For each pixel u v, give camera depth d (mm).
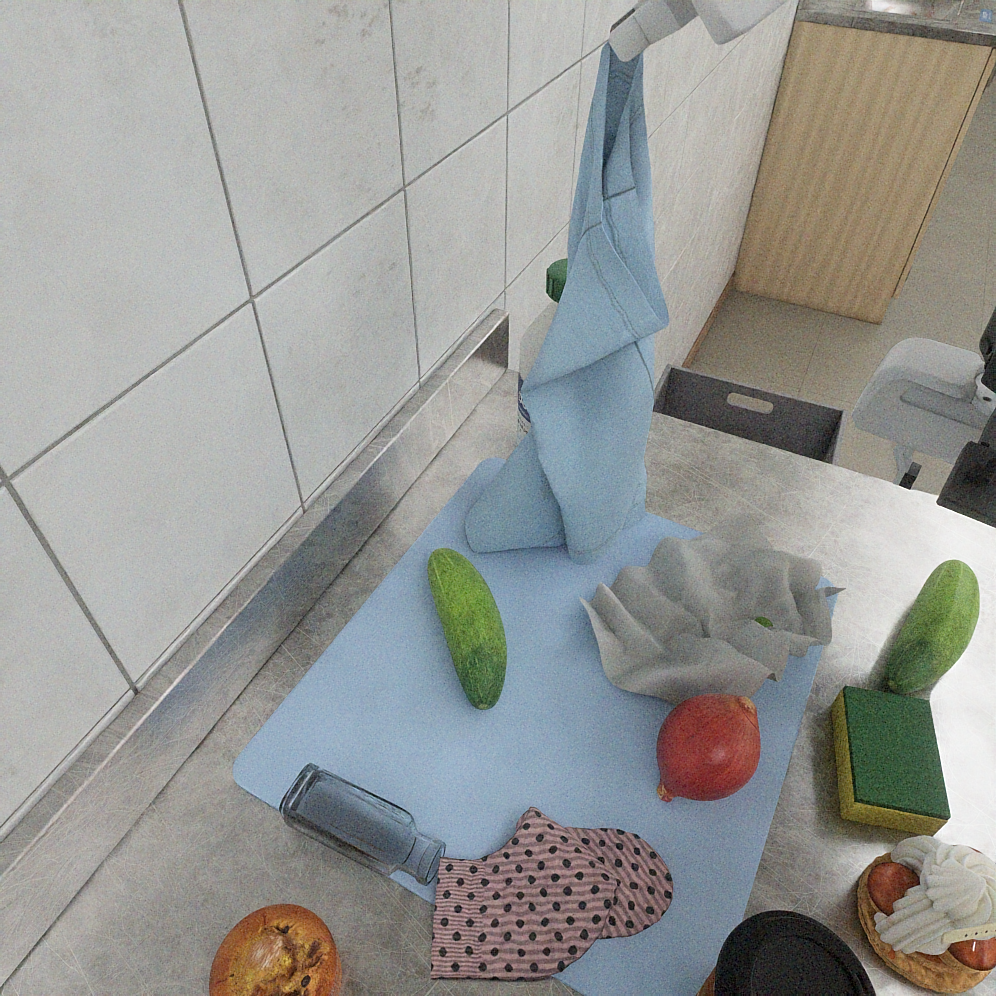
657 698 626
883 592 707
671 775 541
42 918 497
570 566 723
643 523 762
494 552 735
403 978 488
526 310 1004
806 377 2446
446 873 521
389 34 564
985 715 619
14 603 427
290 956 452
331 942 473
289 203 526
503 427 871
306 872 534
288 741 598
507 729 606
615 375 554
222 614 590
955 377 563
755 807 563
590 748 595
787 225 2589
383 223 638
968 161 3681
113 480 464
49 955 496
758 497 794
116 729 522
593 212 482
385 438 735
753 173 2446
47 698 471
